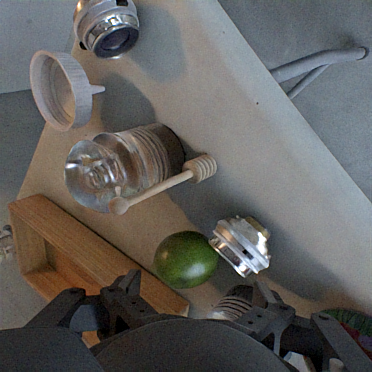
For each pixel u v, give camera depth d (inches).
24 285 25.31
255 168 9.84
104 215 16.28
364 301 9.17
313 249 9.57
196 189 11.68
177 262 10.58
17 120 32.09
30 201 18.76
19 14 21.04
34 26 22.42
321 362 6.14
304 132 9.05
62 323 5.39
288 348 6.36
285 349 6.38
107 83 12.72
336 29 32.35
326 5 32.26
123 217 15.27
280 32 35.50
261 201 10.11
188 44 9.85
